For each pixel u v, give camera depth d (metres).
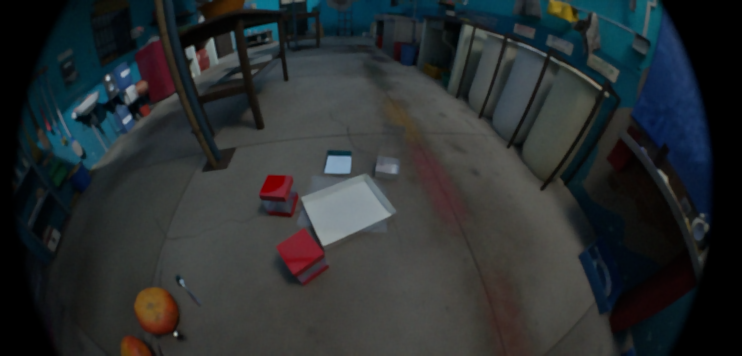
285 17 2.656
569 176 0.873
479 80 1.300
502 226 0.705
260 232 0.655
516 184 0.883
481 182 0.876
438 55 2.091
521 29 0.931
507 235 0.675
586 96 0.487
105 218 0.537
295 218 0.706
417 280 0.569
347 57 2.541
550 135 0.775
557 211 0.760
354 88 1.588
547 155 0.823
